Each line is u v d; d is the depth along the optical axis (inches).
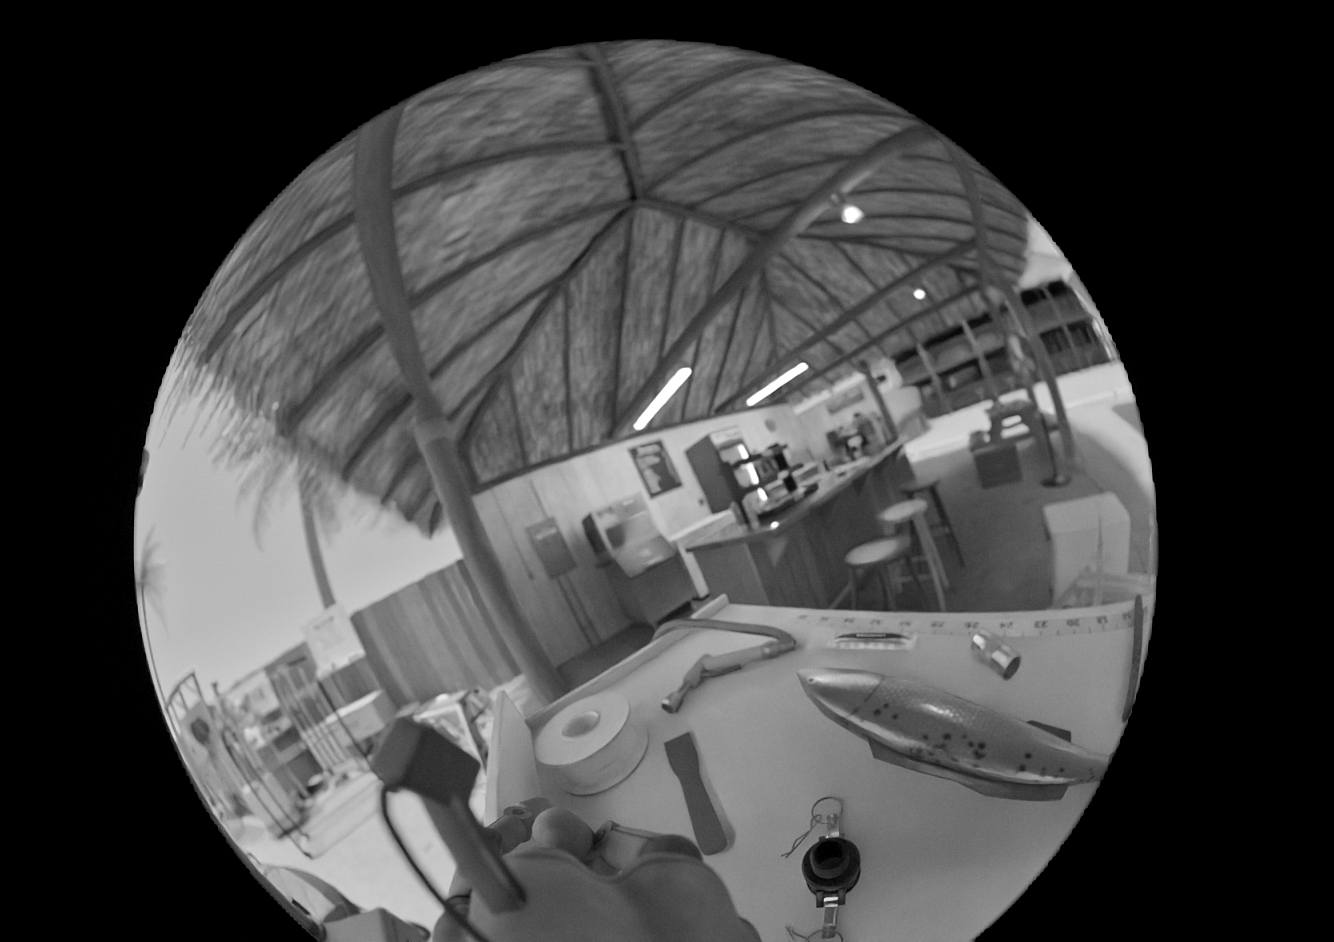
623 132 30.77
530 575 133.85
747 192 67.64
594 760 12.90
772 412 225.87
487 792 9.08
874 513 92.01
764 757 10.85
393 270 24.20
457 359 70.05
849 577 79.05
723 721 14.43
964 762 4.43
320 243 11.29
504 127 15.57
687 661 22.82
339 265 19.23
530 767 14.87
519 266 64.23
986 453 78.02
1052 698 3.66
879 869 3.98
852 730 8.52
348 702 97.37
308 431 36.84
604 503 155.16
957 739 5.07
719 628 22.12
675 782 11.57
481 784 47.49
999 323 69.11
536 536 134.17
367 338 35.97
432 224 28.83
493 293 65.68
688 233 96.30
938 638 10.93
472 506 57.22
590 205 61.12
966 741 4.79
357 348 35.17
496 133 16.26
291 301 15.50
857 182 24.47
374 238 16.61
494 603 56.28
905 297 112.55
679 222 89.79
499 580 57.39
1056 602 18.45
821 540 73.83
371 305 32.83
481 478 141.91
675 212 81.45
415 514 107.67
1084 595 10.97
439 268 40.95
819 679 11.38
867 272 108.07
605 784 12.72
